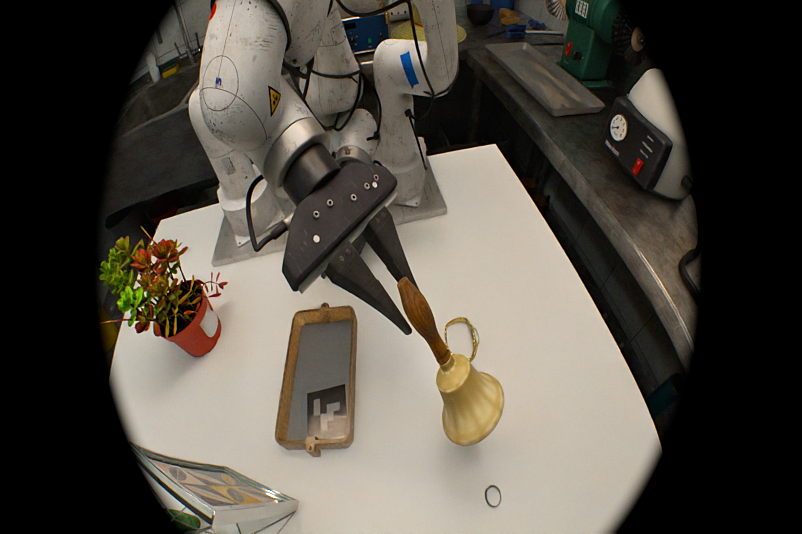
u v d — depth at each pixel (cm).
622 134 56.1
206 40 20.2
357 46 108.3
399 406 43.5
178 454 39.9
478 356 47.1
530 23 124.2
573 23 83.6
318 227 25.5
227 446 40.9
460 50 111.5
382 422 42.3
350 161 51.6
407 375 46.1
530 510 34.2
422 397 44.0
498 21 135.1
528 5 143.5
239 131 21.8
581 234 137.0
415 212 65.7
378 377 46.2
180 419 43.2
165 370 48.3
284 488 37.6
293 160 25.9
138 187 115.3
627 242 50.1
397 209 66.7
